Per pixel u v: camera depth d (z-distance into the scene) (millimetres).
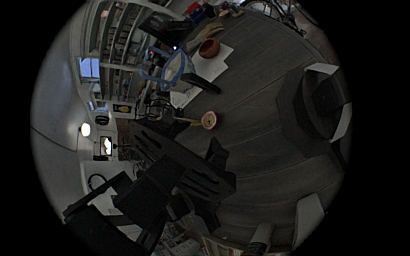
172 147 84
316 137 52
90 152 2193
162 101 2370
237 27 199
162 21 401
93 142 2658
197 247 999
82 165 1336
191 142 377
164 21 420
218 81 287
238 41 211
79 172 1044
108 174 1864
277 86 146
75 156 1040
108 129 3697
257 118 191
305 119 69
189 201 240
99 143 3201
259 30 139
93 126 2708
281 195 105
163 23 410
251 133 202
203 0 410
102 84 1370
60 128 512
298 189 74
